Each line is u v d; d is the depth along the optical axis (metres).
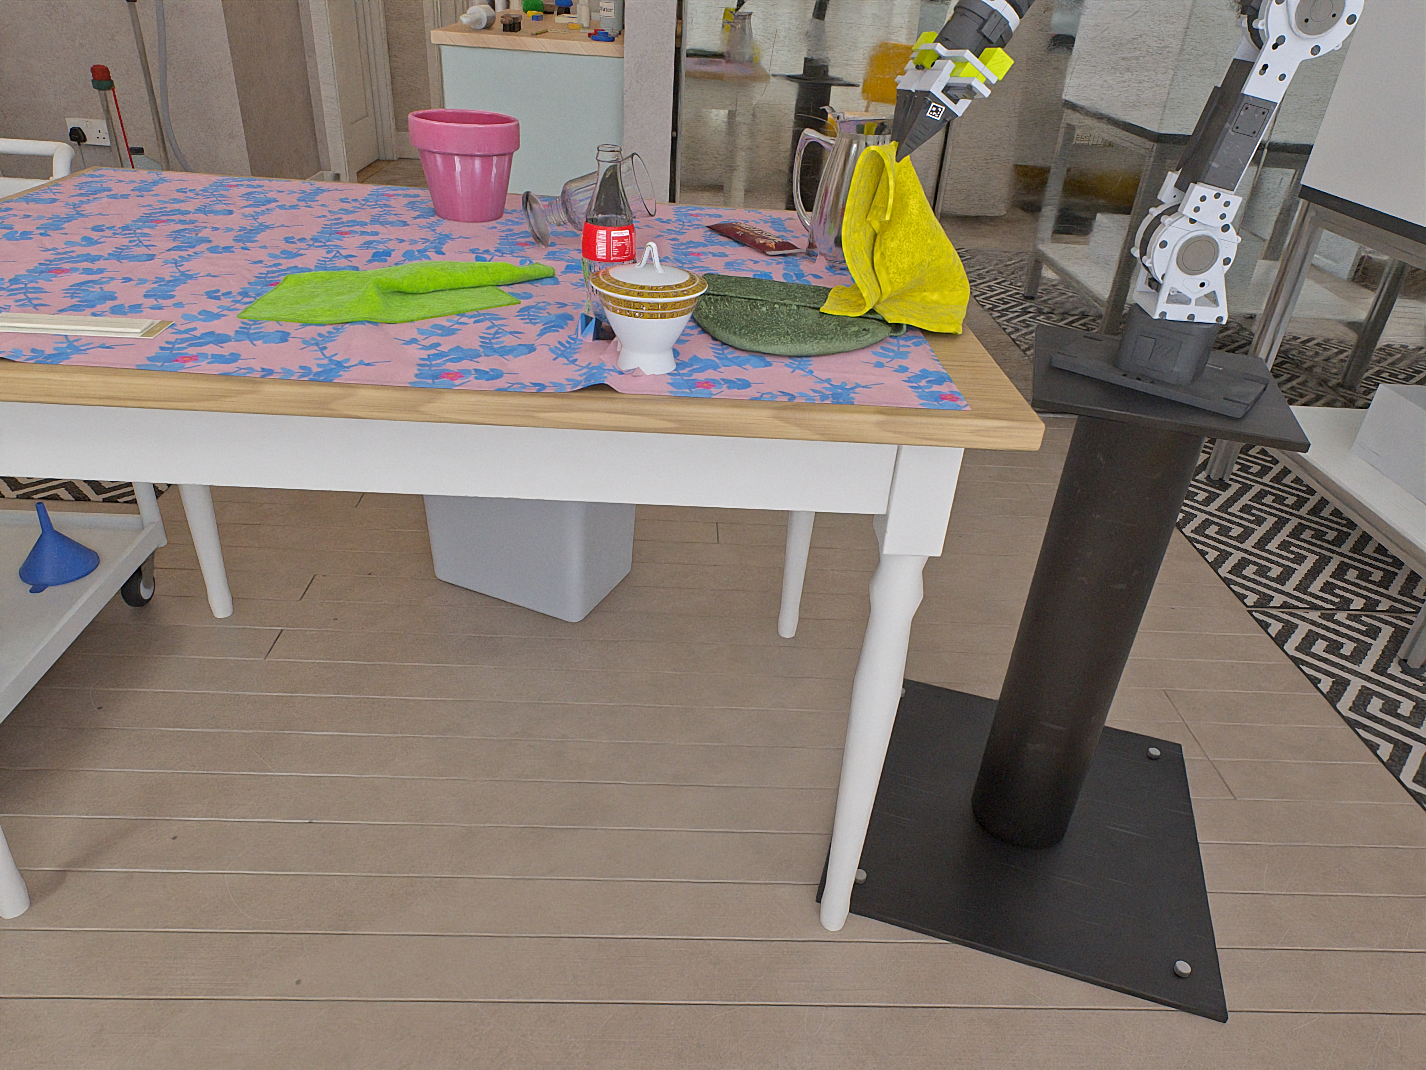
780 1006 1.173
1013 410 0.858
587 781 1.471
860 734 1.090
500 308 1.003
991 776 1.388
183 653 1.666
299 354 0.856
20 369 0.789
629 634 1.797
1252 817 1.500
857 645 1.816
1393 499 1.977
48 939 1.185
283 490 2.174
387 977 1.171
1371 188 1.964
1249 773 1.586
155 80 3.482
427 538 2.040
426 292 1.017
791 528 1.703
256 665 1.650
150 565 1.763
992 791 1.391
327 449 0.891
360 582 1.884
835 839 1.192
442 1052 1.097
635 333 0.841
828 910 1.251
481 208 1.294
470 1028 1.123
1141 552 1.142
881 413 0.832
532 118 2.451
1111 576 1.159
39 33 3.397
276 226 1.221
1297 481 2.566
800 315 0.975
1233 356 1.183
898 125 0.967
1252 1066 1.148
